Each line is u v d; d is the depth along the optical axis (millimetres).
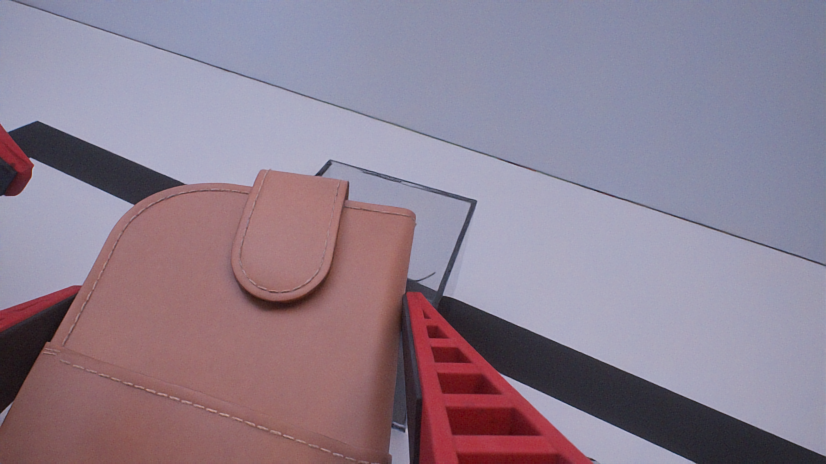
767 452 236
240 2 454
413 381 91
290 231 139
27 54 481
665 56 333
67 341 119
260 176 151
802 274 346
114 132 391
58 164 351
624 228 366
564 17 347
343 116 453
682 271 334
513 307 292
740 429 245
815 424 252
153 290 132
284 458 111
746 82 321
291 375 125
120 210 320
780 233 359
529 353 267
